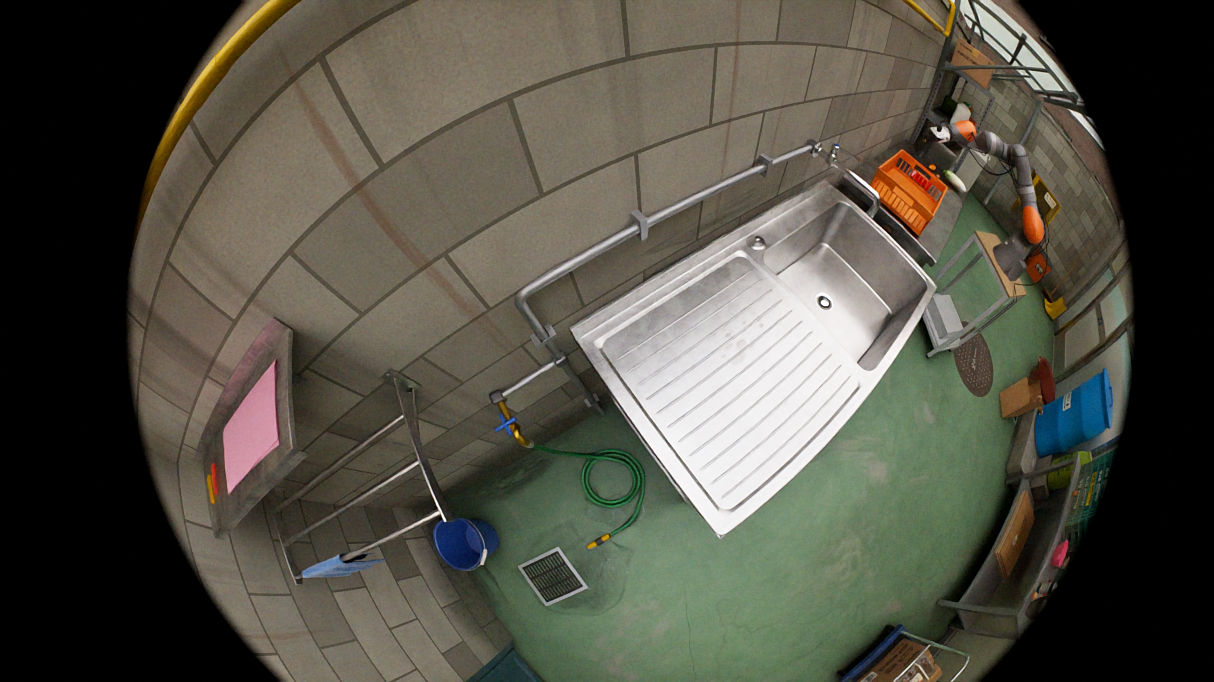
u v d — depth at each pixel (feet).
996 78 3.391
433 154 1.153
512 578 4.264
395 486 3.286
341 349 1.496
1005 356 4.985
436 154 1.163
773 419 2.620
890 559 3.611
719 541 4.461
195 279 0.417
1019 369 4.656
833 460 4.858
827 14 1.417
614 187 2.021
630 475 5.143
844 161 3.856
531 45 1.002
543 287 2.377
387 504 3.559
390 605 2.142
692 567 4.279
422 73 0.826
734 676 2.964
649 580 4.220
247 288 0.761
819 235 4.314
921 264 3.605
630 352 3.020
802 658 2.910
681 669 3.203
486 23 0.805
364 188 1.025
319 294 1.168
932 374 5.272
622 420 5.608
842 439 5.013
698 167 2.316
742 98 1.922
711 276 3.349
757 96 1.971
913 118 4.373
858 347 3.735
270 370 0.947
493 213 1.630
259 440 0.769
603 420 5.629
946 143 4.624
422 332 1.911
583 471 5.161
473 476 4.706
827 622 3.255
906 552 3.573
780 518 4.515
